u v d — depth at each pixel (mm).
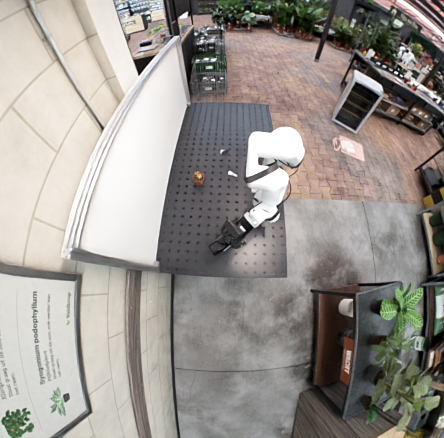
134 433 393
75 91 357
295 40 3975
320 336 1193
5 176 195
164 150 975
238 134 1219
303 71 2938
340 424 524
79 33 259
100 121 505
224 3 3802
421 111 1954
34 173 280
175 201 1036
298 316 1415
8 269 191
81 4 175
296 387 1138
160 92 788
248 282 1543
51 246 343
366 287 1466
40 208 309
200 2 5384
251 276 886
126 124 548
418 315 487
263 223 985
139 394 575
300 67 3016
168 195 1050
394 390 340
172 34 1266
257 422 989
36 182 290
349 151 2029
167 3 903
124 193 598
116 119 451
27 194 264
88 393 301
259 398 1114
